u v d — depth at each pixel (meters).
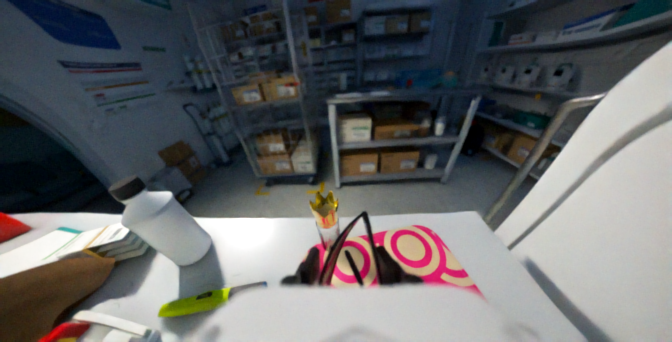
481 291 0.140
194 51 2.041
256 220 0.256
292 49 0.958
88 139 1.000
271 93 1.217
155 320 0.138
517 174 0.259
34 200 1.281
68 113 0.890
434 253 0.177
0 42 0.726
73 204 1.666
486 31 1.962
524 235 0.237
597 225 0.141
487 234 0.191
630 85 0.119
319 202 0.174
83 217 0.297
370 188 1.596
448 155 2.007
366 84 3.271
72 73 0.896
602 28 0.835
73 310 0.144
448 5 2.373
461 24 2.400
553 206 0.191
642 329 0.122
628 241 0.123
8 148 1.314
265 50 2.623
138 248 0.204
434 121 1.409
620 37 0.886
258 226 0.245
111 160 1.161
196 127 2.121
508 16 1.475
